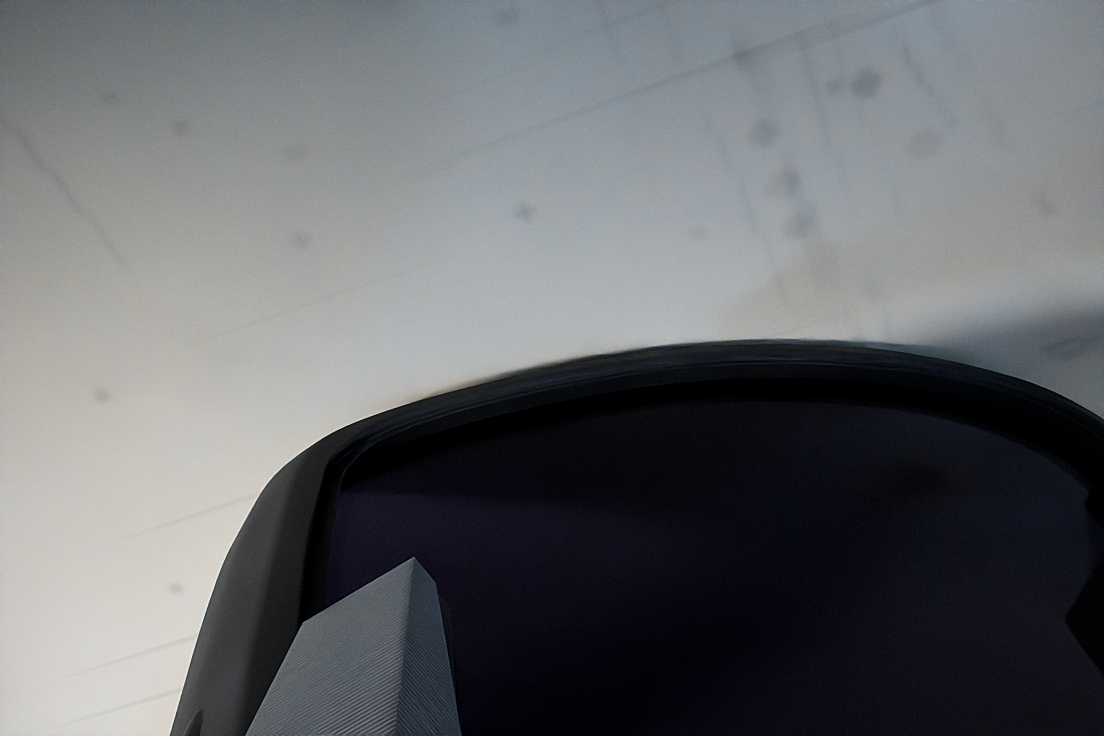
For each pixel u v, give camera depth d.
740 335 0.094
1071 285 0.094
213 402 0.094
